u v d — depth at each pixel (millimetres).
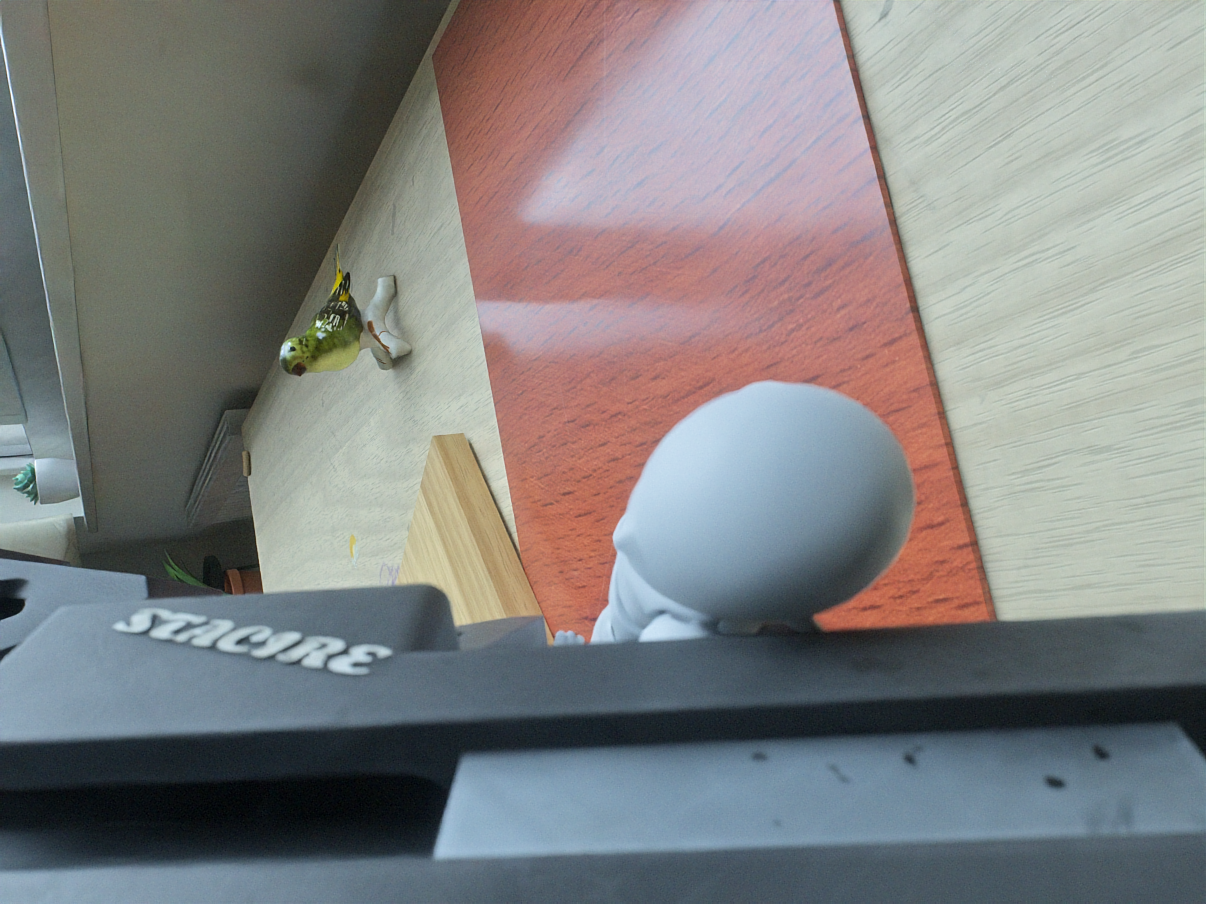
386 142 509
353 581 673
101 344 965
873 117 206
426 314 479
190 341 1006
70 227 711
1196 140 148
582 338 328
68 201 673
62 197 602
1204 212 148
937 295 195
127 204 693
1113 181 161
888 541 52
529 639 100
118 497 1762
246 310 948
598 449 325
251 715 55
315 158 680
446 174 435
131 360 1030
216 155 650
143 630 65
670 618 75
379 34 554
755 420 53
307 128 639
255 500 1042
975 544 191
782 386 56
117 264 789
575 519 346
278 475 900
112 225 721
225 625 64
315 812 60
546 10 328
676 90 265
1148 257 157
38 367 1273
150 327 944
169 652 62
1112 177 161
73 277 725
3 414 1378
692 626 74
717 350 260
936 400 196
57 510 1855
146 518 2049
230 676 59
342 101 615
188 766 55
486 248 395
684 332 273
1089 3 161
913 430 201
